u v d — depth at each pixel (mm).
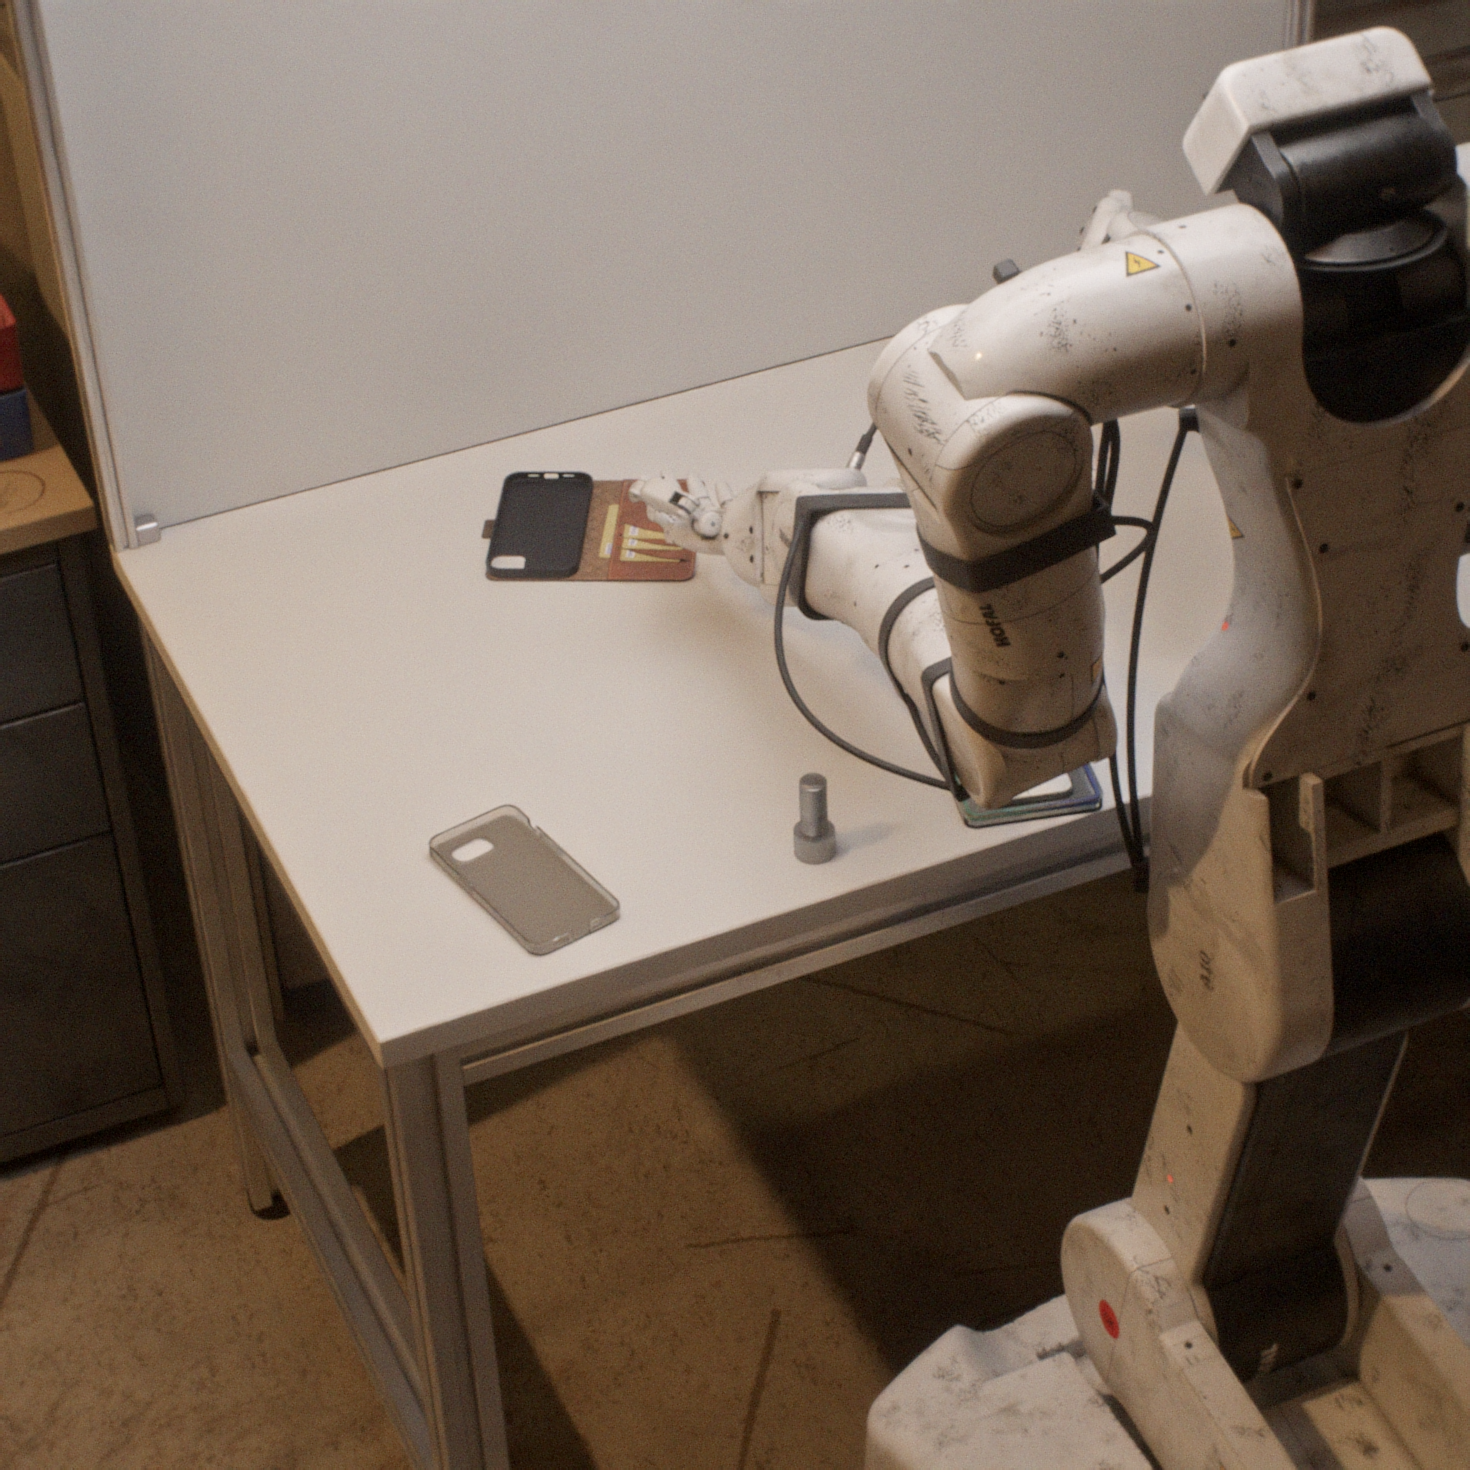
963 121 2747
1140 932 3331
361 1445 2815
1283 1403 2323
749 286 2748
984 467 1703
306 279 2564
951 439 1702
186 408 2583
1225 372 1735
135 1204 3067
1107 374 1705
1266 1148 2125
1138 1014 3229
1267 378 1746
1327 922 1921
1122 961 3295
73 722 2834
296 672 2462
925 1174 3058
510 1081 3185
